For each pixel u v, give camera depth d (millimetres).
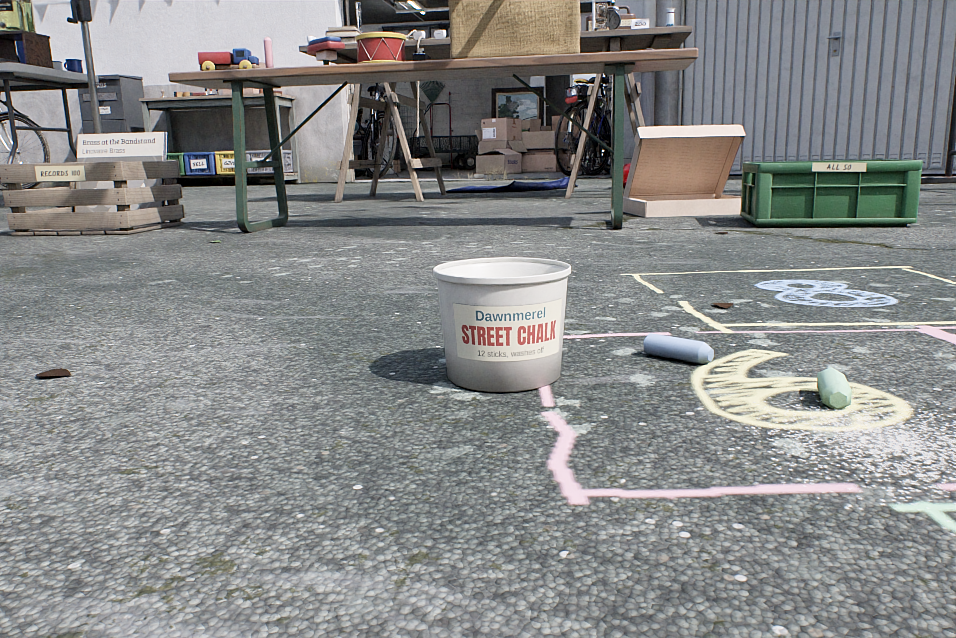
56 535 425
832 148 5487
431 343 843
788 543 396
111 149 2539
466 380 667
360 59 2146
